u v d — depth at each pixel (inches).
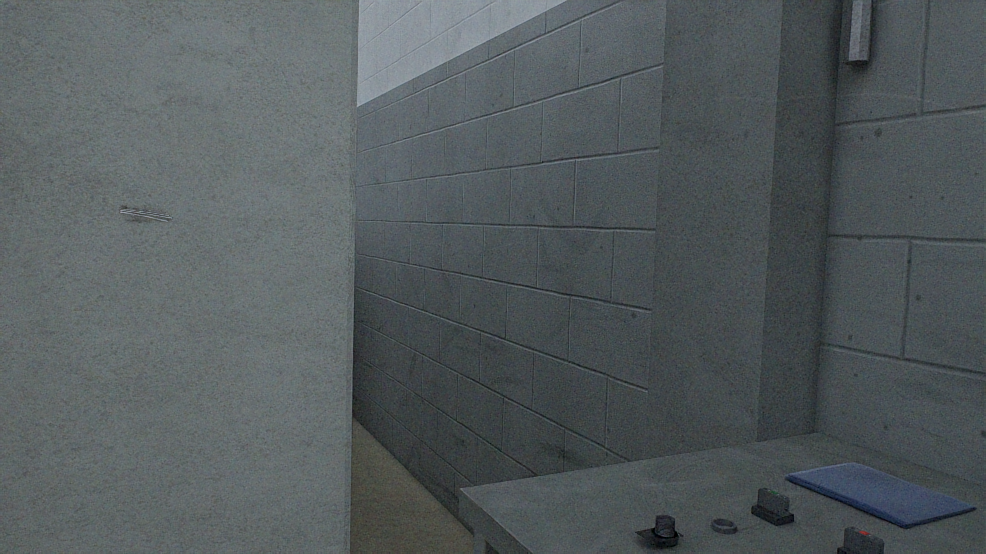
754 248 48.31
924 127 43.54
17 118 37.63
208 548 43.84
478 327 102.58
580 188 78.21
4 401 38.39
